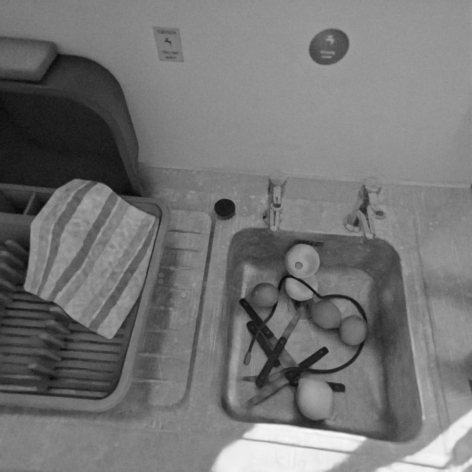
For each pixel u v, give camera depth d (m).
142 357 0.755
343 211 0.908
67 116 0.862
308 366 0.890
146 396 0.722
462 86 0.724
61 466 0.671
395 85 0.730
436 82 0.720
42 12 0.683
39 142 0.939
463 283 0.823
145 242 0.850
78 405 0.629
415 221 0.897
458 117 0.781
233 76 0.742
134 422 0.695
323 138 0.853
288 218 0.900
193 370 0.736
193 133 0.878
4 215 0.802
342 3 0.619
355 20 0.638
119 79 0.776
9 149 0.894
